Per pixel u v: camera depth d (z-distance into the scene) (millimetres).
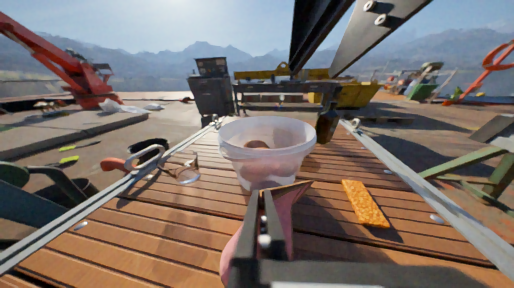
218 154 473
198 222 251
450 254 199
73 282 180
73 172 1156
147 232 237
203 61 2363
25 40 2667
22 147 1442
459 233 223
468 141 1490
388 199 287
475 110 2658
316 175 361
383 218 238
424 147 1396
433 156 1242
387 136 1662
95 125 2038
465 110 2677
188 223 250
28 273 191
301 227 240
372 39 90
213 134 644
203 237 227
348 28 106
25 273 191
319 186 325
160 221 256
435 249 204
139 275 185
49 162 1310
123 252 210
